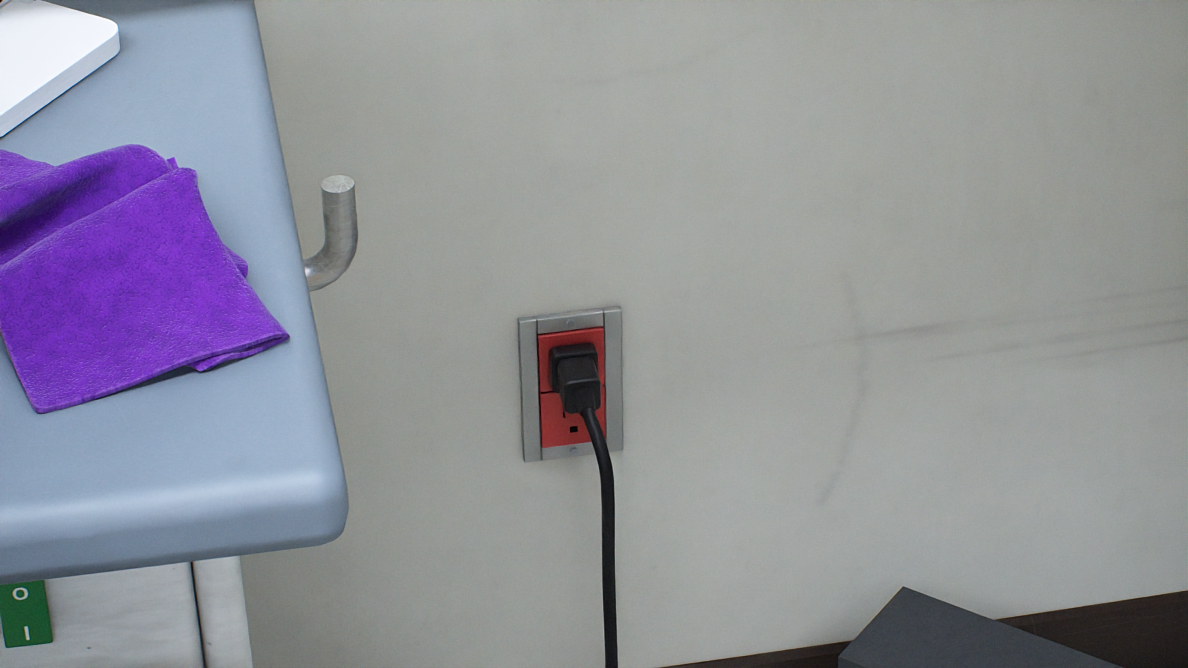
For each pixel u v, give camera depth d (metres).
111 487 1.041
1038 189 1.995
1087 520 2.178
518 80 1.870
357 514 2.046
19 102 1.244
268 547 1.056
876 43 1.904
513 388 2.009
